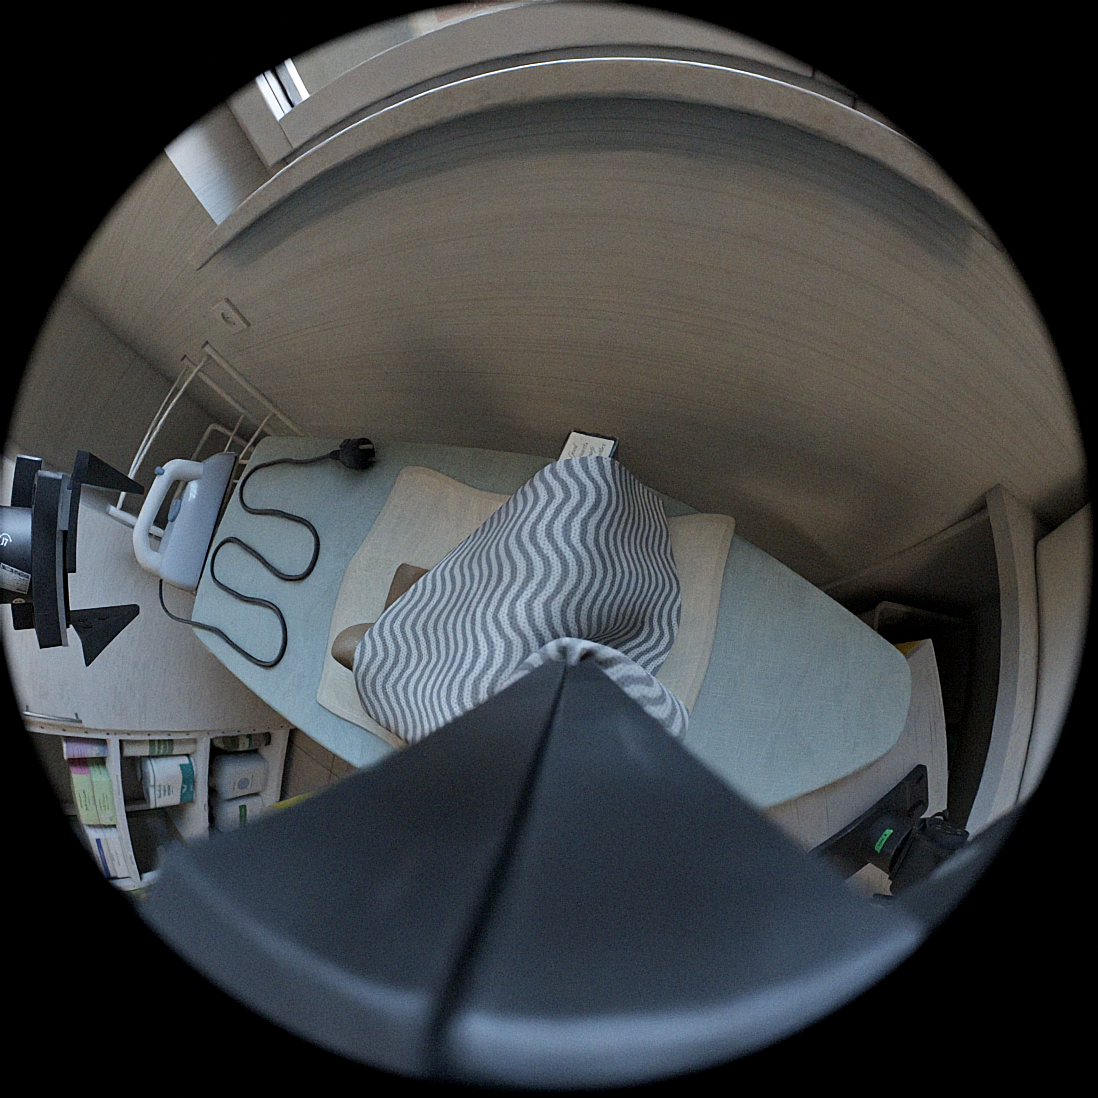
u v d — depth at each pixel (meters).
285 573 0.322
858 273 0.143
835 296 0.176
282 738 0.992
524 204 0.202
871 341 0.192
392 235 0.243
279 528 0.345
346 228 0.229
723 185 0.136
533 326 0.350
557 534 0.186
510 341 0.383
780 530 0.608
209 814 0.637
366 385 0.544
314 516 0.339
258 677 0.286
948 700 0.427
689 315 0.274
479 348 0.406
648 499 0.255
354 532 0.322
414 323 0.378
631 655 0.245
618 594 0.205
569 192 0.183
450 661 0.185
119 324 0.294
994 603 0.378
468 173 0.173
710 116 0.084
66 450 0.282
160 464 0.679
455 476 0.322
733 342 0.282
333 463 0.360
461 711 0.165
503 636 0.172
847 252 0.133
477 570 0.210
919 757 0.175
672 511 0.278
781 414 0.344
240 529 0.362
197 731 0.605
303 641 0.292
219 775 0.722
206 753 0.624
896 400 0.227
